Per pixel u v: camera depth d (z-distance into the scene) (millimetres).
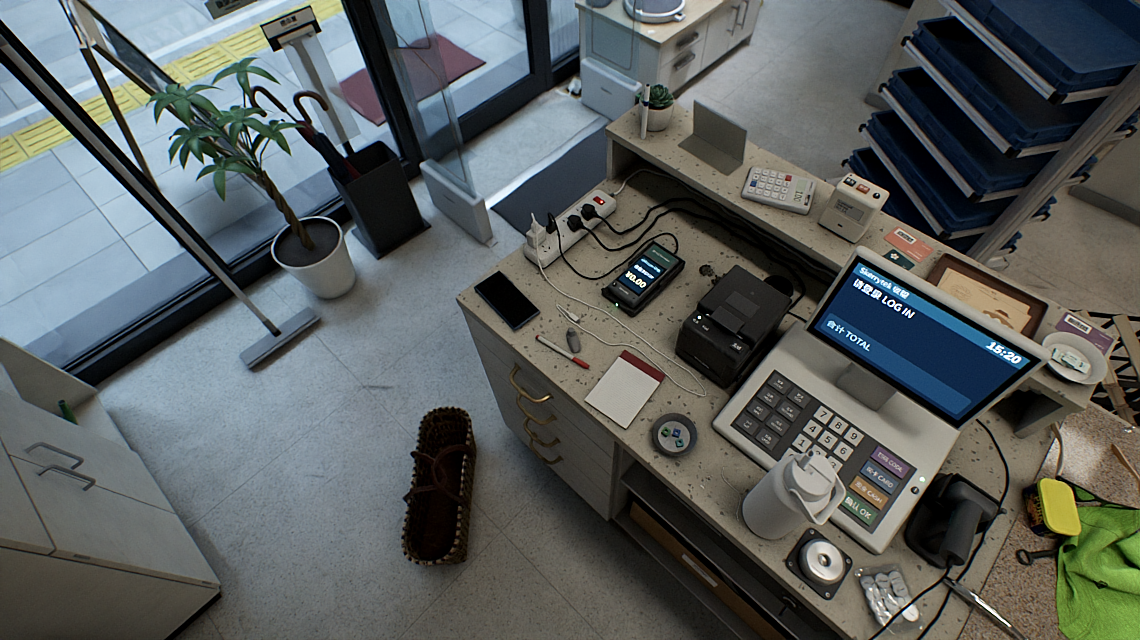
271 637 1681
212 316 2329
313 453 1997
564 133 2947
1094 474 1028
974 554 954
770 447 1028
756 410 1059
